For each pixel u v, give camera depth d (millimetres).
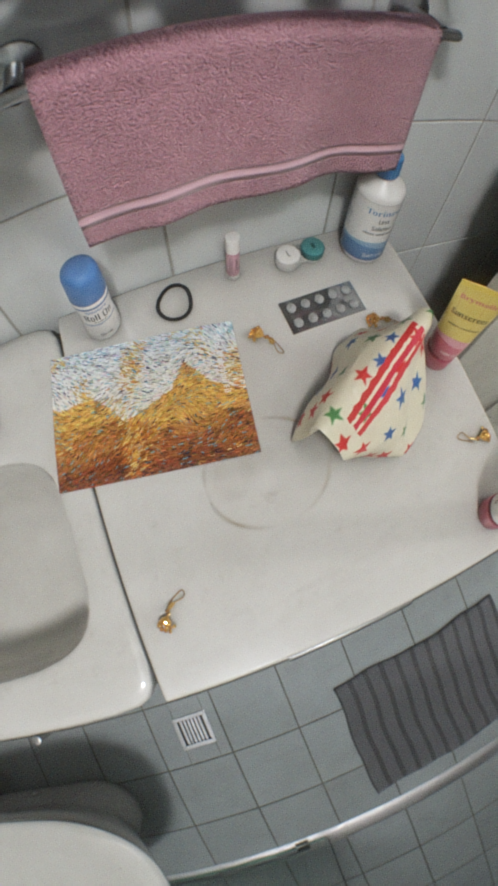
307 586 398
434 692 1090
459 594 1188
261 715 1073
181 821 954
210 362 464
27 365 458
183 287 489
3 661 460
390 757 1026
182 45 199
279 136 290
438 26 224
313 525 416
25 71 182
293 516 418
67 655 371
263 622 386
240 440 438
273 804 983
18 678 360
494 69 327
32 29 188
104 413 443
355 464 435
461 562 407
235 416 446
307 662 1125
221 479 427
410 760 1019
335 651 1135
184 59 208
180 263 487
